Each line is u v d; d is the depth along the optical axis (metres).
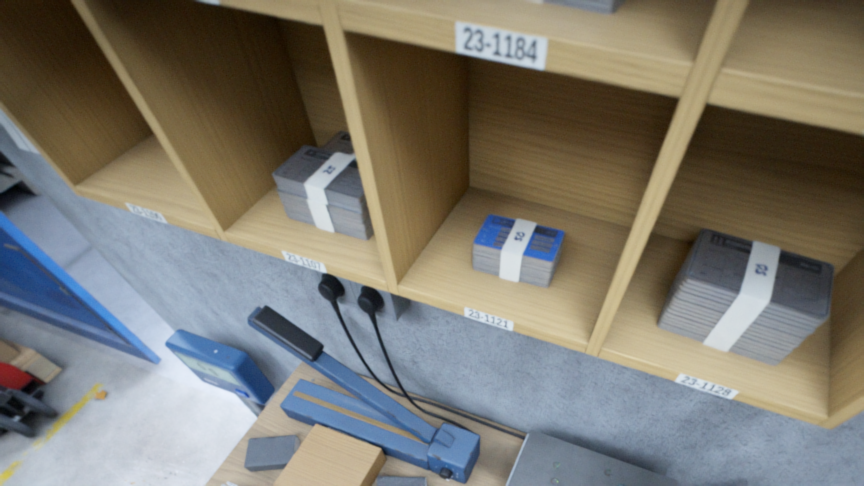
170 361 1.980
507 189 0.415
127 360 1.979
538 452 0.693
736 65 0.171
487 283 0.360
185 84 0.314
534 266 0.343
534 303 0.350
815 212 0.333
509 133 0.370
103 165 0.431
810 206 0.331
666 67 0.175
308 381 0.820
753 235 0.365
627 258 0.255
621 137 0.340
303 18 0.211
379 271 0.365
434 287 0.357
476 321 0.608
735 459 0.653
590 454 0.692
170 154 0.328
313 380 0.882
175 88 0.309
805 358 0.327
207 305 0.898
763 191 0.335
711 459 0.677
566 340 0.336
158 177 0.424
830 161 0.303
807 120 0.172
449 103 0.332
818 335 0.338
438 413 0.849
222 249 0.698
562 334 0.334
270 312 0.588
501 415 0.818
